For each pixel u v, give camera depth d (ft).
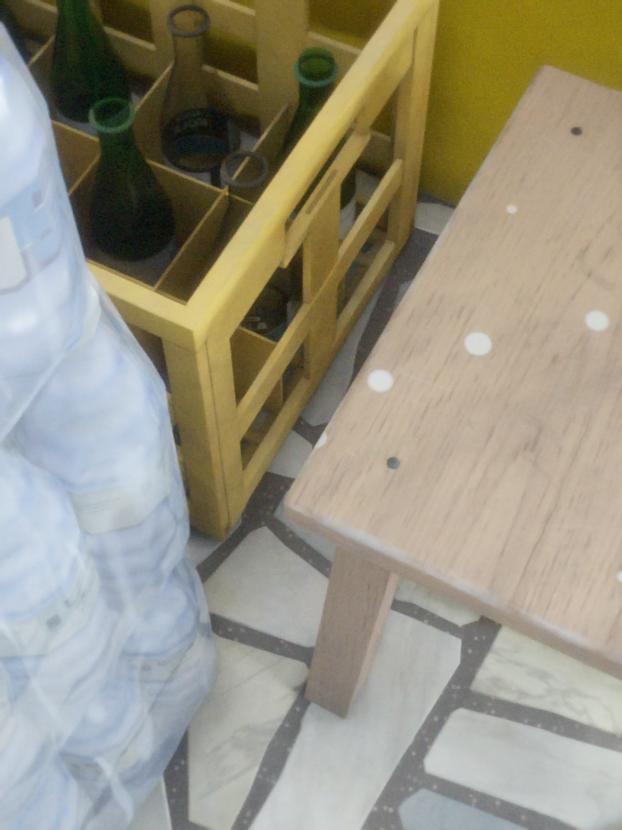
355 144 2.534
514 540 1.805
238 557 2.856
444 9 2.822
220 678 2.718
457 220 2.086
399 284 3.226
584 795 2.595
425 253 3.274
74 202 2.949
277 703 2.691
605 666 1.748
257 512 2.914
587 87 2.232
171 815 2.579
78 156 3.094
